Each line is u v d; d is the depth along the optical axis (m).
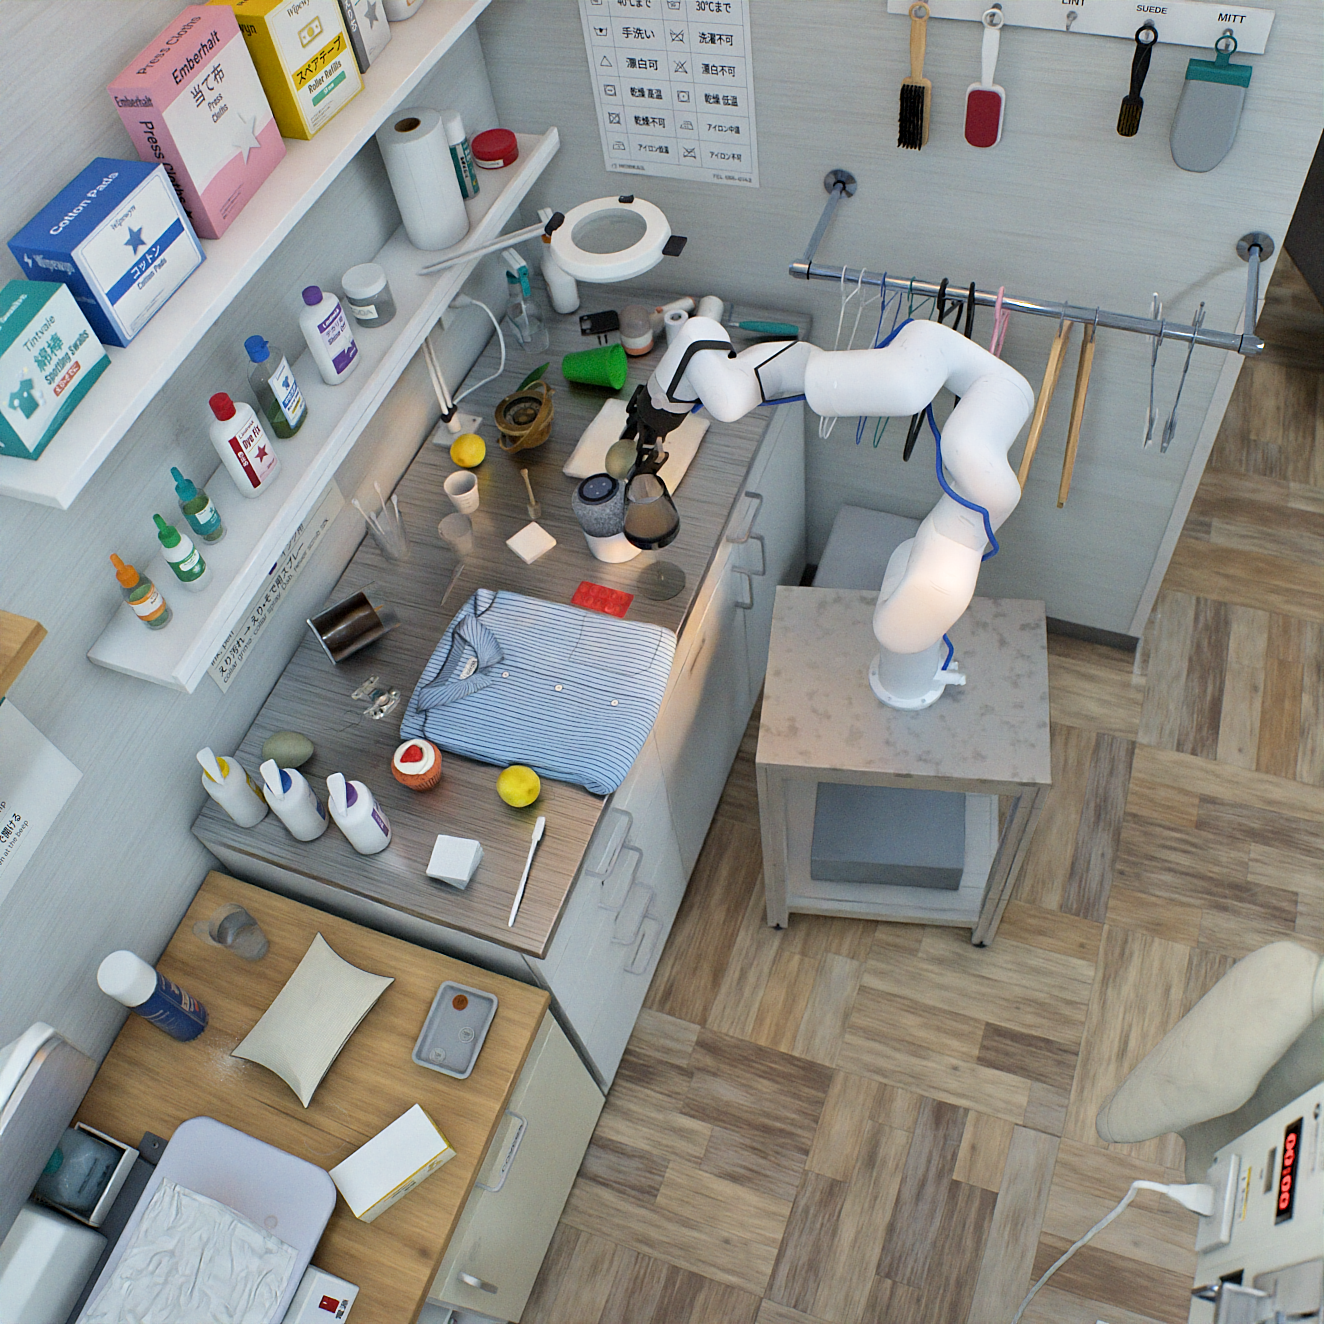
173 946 1.748
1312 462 2.973
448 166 1.768
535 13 1.911
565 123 2.082
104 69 1.260
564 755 1.703
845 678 1.918
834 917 2.446
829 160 1.955
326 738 1.811
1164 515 2.333
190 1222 1.391
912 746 1.834
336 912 1.822
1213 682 2.644
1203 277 1.865
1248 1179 1.003
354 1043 1.632
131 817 1.625
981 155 1.841
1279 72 1.553
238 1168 1.425
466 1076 1.569
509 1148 1.706
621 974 2.095
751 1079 2.276
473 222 1.890
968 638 1.933
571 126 2.083
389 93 1.475
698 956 2.434
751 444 2.052
